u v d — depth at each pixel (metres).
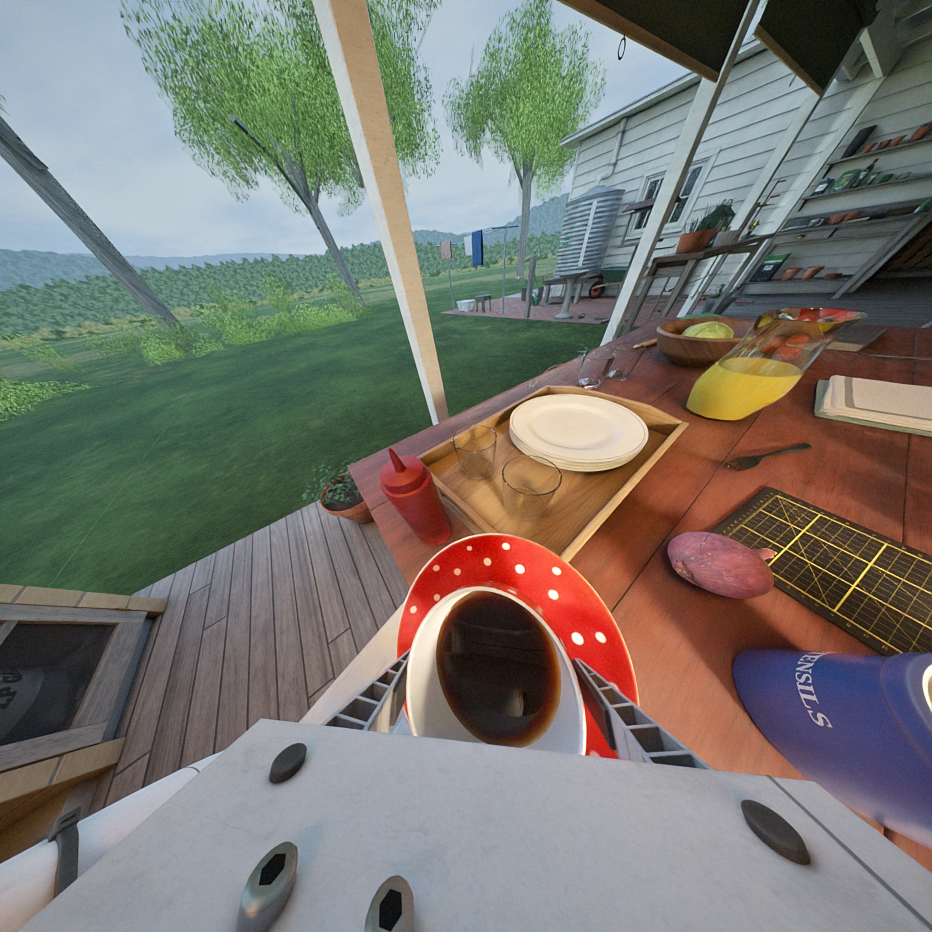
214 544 1.197
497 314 5.396
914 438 0.353
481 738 0.102
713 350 0.546
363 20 0.498
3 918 0.070
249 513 1.340
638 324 3.314
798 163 3.029
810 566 0.240
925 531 0.254
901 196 2.690
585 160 4.525
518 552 0.169
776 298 3.463
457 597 0.130
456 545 0.180
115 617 0.815
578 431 0.410
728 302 2.918
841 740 0.128
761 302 3.397
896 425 0.367
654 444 0.403
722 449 0.385
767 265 3.386
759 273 3.476
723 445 0.392
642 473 0.317
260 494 1.459
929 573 0.224
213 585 1.018
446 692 0.114
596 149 4.339
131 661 0.810
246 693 0.722
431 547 0.314
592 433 0.400
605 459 0.331
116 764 0.641
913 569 0.228
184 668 0.794
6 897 0.073
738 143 3.260
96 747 0.627
